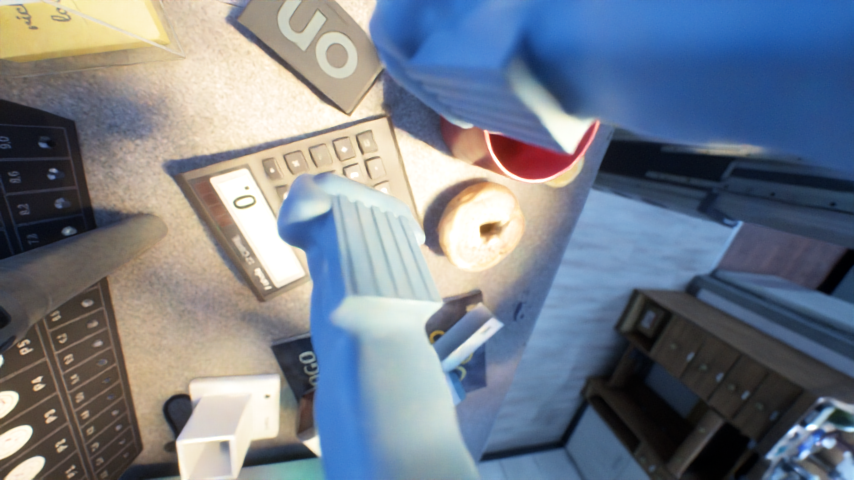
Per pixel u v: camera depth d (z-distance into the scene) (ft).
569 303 6.050
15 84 0.547
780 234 7.108
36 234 0.569
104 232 0.557
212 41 0.598
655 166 1.939
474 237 0.841
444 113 0.220
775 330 5.486
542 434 7.868
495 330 1.105
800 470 4.244
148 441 0.938
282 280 0.757
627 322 6.499
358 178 0.730
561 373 6.971
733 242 6.724
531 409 7.244
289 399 1.022
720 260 6.869
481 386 1.235
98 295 0.703
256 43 0.618
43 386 0.636
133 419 0.874
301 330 0.925
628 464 6.187
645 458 5.722
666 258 6.308
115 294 0.739
